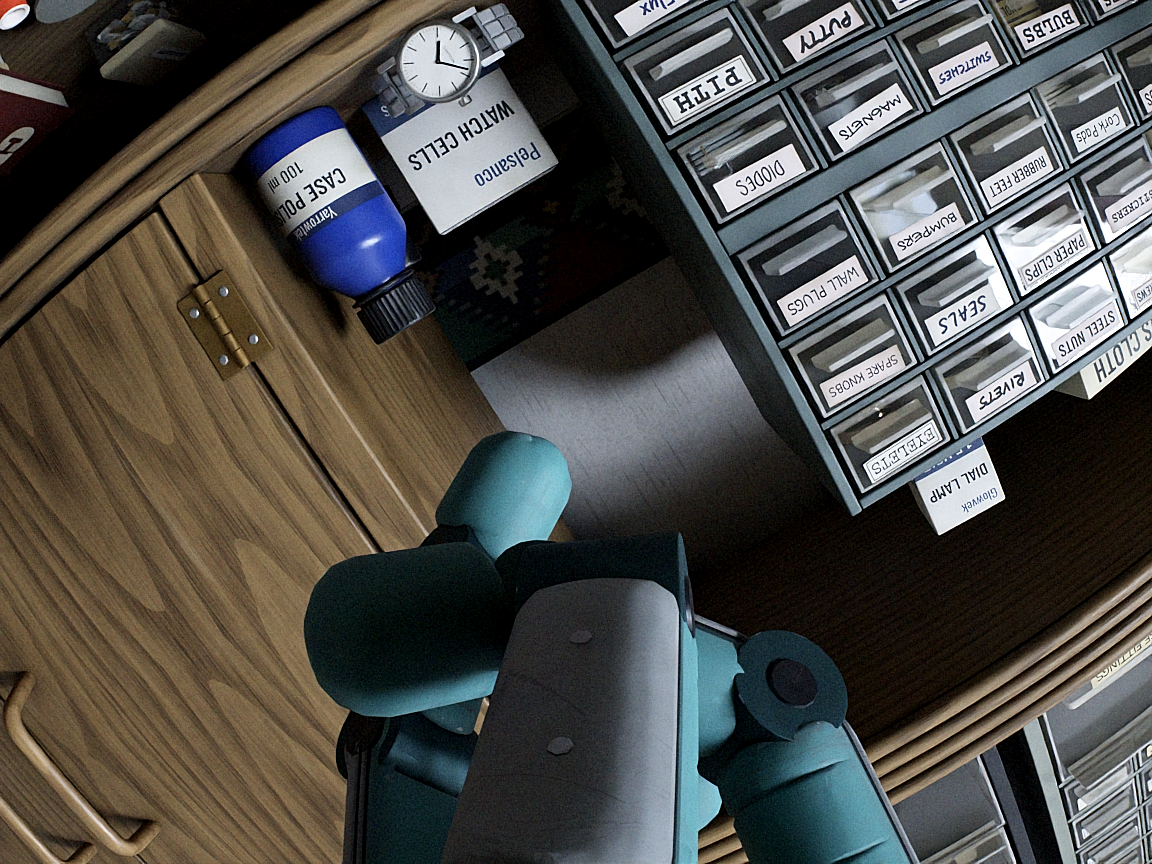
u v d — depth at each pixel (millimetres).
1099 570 387
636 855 54
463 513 155
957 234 353
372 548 350
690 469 659
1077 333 360
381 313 352
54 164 552
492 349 633
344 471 342
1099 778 450
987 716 383
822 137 474
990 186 343
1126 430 474
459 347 632
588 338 632
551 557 97
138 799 384
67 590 353
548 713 70
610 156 601
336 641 97
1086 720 459
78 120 545
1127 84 394
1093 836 447
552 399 643
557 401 643
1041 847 514
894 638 448
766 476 662
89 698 368
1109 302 366
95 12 443
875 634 462
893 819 99
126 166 307
